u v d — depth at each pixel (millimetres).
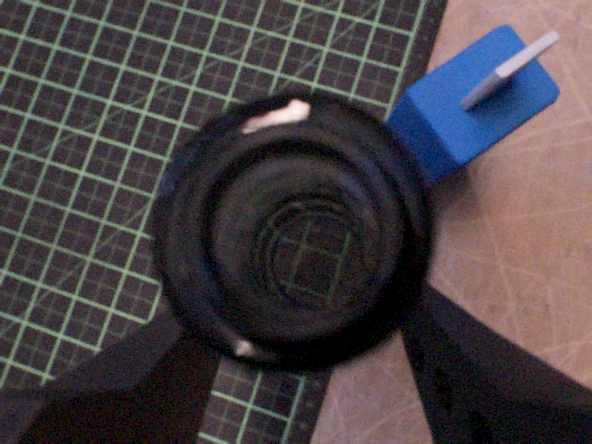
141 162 279
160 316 95
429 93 164
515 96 164
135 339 86
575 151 265
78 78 288
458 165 165
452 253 262
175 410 88
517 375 74
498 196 265
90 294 270
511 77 153
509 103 164
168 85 284
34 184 281
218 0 289
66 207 278
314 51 280
